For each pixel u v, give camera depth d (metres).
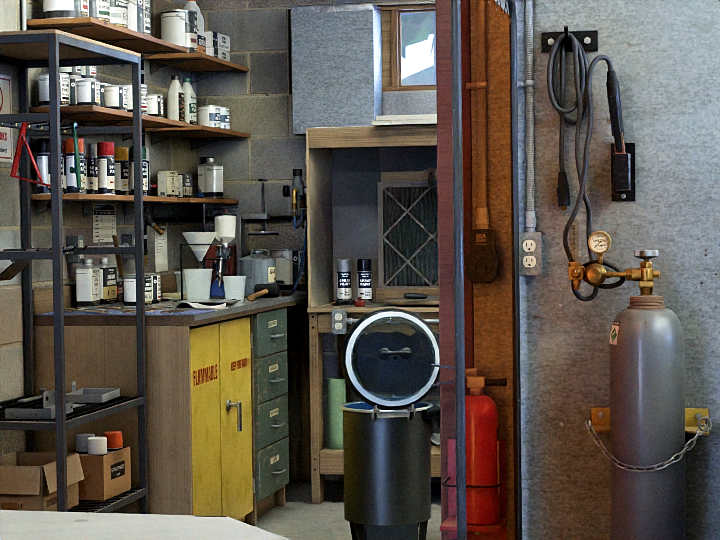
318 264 6.978
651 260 3.946
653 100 3.932
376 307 6.794
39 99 5.689
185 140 7.400
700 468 3.937
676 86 3.919
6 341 5.503
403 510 5.649
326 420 7.494
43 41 4.820
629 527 3.764
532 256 3.958
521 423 4.029
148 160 6.465
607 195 3.964
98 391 5.547
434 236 7.126
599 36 3.955
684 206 3.924
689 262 3.926
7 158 5.518
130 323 5.601
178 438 5.577
